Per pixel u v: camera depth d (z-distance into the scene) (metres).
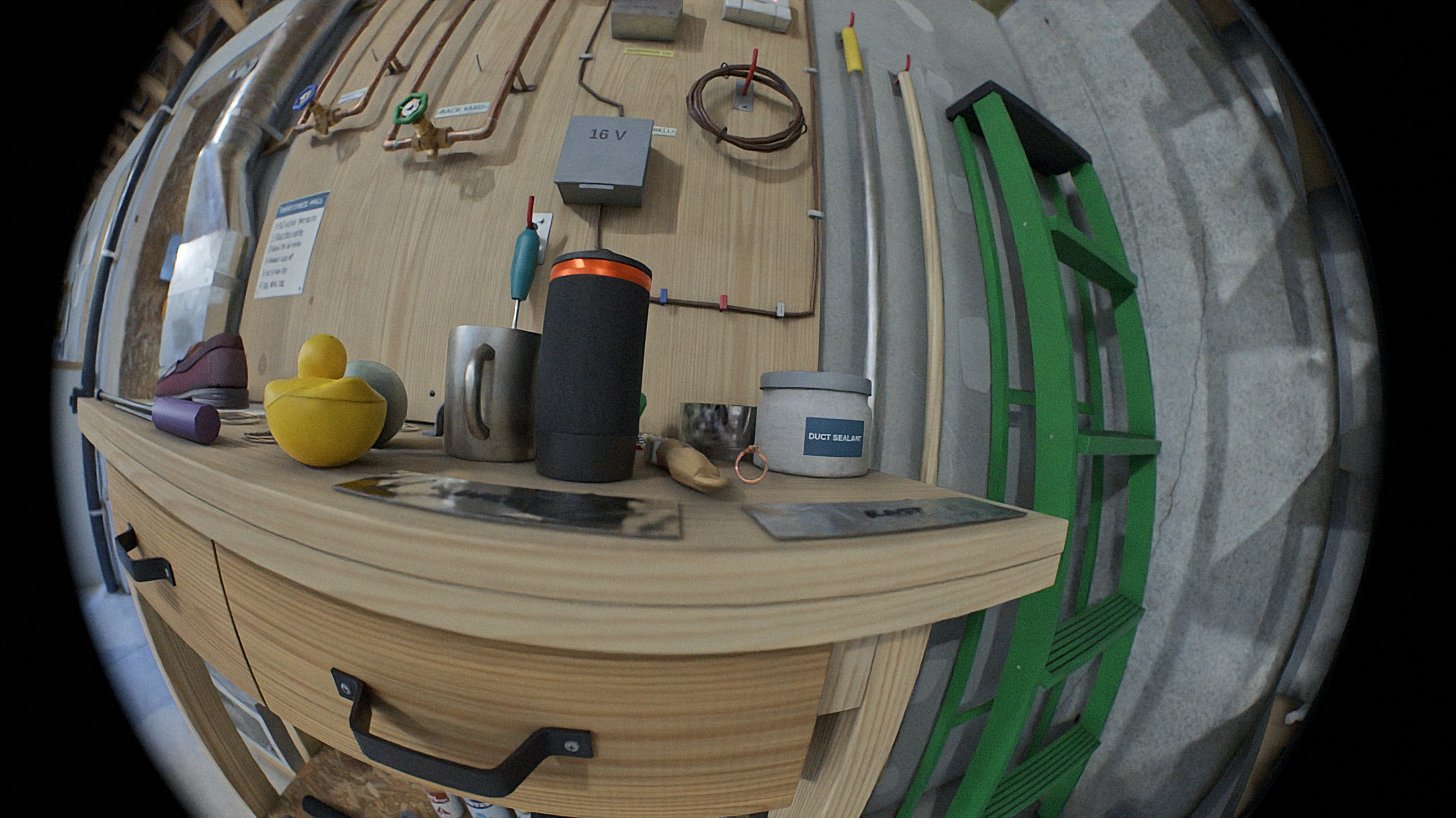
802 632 0.114
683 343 0.448
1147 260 0.444
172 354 0.207
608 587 0.103
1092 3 0.290
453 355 0.213
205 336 0.243
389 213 0.373
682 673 0.137
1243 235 0.197
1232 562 0.225
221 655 0.076
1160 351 0.439
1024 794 0.299
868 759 0.177
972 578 0.128
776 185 0.469
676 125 0.445
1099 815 0.231
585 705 0.130
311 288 0.349
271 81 0.203
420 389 0.390
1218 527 0.275
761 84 0.467
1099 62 0.381
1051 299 0.383
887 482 0.261
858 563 0.116
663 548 0.110
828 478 0.270
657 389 0.443
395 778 0.327
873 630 0.119
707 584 0.108
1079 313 0.617
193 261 0.214
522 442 0.230
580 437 0.188
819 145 0.501
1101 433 0.382
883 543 0.123
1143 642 0.369
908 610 0.122
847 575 0.116
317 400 0.113
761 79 0.430
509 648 0.125
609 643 0.103
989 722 0.348
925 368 0.528
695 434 0.355
